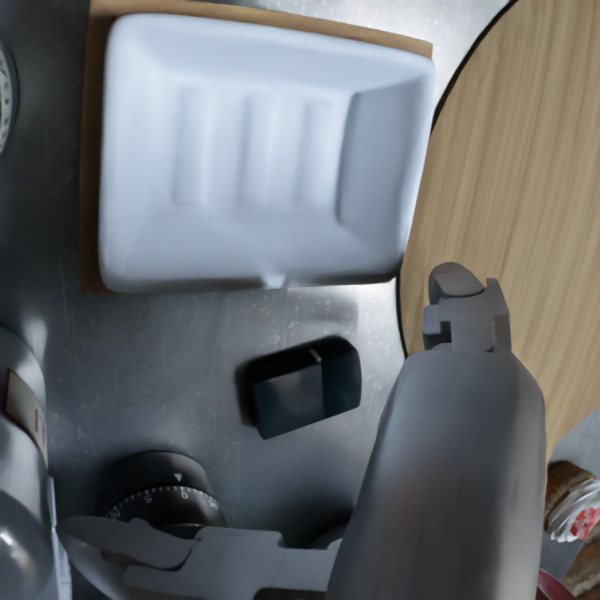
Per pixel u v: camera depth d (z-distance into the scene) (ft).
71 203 0.652
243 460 0.935
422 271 0.882
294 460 0.982
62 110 0.602
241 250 0.630
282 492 1.006
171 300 0.761
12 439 0.509
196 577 0.383
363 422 1.010
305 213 0.702
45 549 0.465
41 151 0.612
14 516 0.434
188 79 0.576
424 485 0.327
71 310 0.708
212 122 0.608
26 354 0.676
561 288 1.046
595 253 1.052
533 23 0.776
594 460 1.505
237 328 0.821
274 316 0.838
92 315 0.723
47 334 0.707
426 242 0.862
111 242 0.533
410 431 0.367
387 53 0.562
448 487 0.320
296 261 0.646
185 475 0.825
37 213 0.640
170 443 0.860
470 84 0.784
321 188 0.692
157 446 0.853
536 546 0.314
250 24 0.497
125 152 0.513
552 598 1.496
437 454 0.341
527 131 0.856
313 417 0.900
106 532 0.456
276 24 0.546
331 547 0.407
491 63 0.779
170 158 0.607
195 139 0.600
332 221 0.716
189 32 0.477
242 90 0.607
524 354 1.077
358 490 1.091
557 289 1.041
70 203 0.652
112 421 0.802
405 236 0.673
